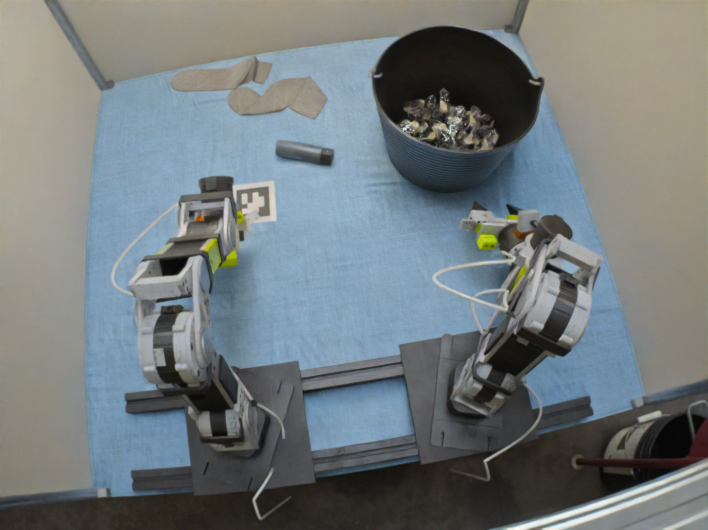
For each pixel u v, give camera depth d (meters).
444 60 1.063
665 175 0.790
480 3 1.184
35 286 0.820
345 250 1.052
